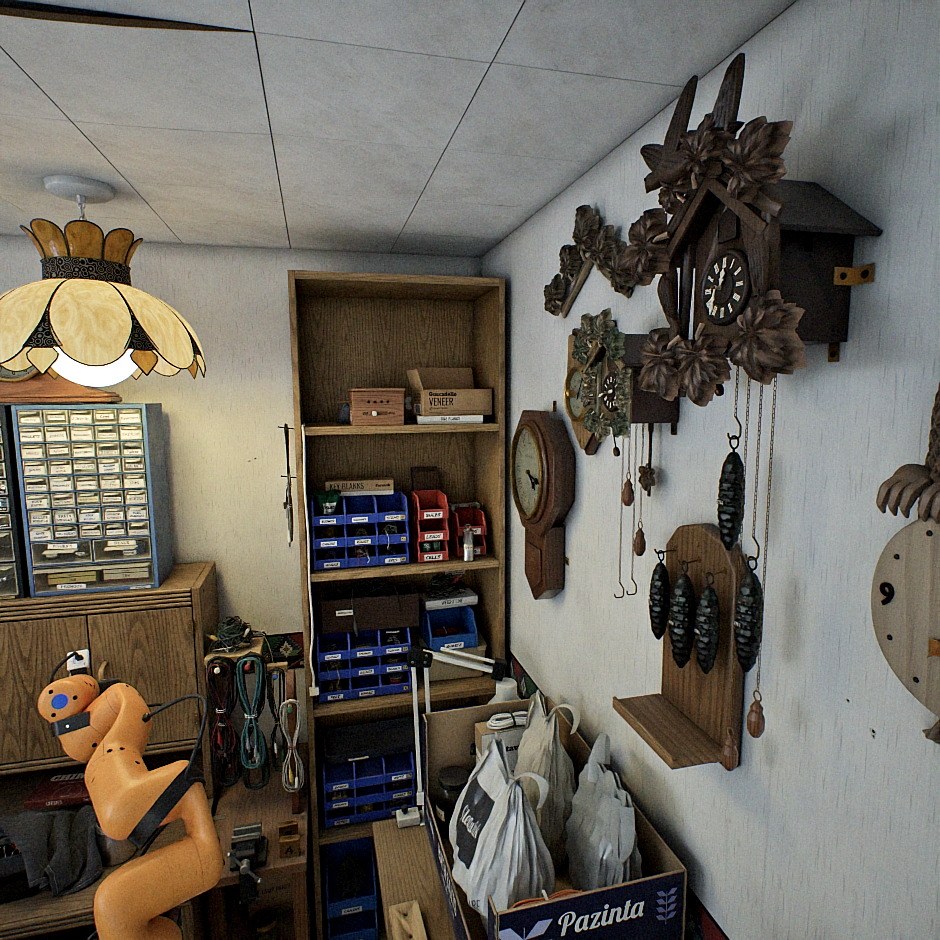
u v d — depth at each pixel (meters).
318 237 1.741
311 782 1.759
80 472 1.597
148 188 1.306
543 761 1.213
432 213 1.518
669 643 0.962
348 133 1.044
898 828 0.613
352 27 0.741
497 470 1.801
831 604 0.684
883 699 0.624
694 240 0.721
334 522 1.707
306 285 1.683
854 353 0.642
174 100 0.905
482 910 0.991
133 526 1.664
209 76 0.841
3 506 1.556
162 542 1.703
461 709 1.396
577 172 1.239
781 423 0.747
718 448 0.866
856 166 0.631
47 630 1.572
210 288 1.838
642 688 1.100
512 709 1.430
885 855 0.629
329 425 1.720
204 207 1.445
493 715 1.419
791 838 0.757
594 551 1.271
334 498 1.739
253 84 0.872
